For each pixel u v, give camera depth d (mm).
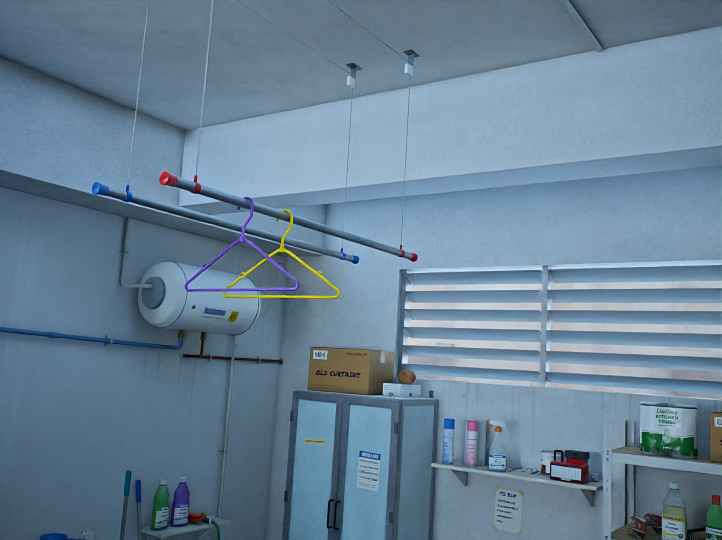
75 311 3497
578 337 3711
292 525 3955
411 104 2933
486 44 2531
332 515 3808
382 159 2974
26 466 3266
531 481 3673
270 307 4685
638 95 2412
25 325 3282
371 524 3675
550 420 3666
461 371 4049
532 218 3888
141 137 3484
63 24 2579
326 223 4696
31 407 3294
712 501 2918
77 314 3506
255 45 2654
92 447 3554
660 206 3519
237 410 4404
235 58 2780
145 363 3837
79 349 3509
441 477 3960
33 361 3309
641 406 3123
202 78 3001
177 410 4011
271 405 4665
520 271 3901
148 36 2634
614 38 2428
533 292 3852
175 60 2834
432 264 4197
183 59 2820
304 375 4608
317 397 3981
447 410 4001
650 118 2377
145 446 3821
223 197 1799
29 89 3008
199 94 3187
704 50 2313
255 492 4516
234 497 4361
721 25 2295
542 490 3635
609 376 3550
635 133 2398
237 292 3909
